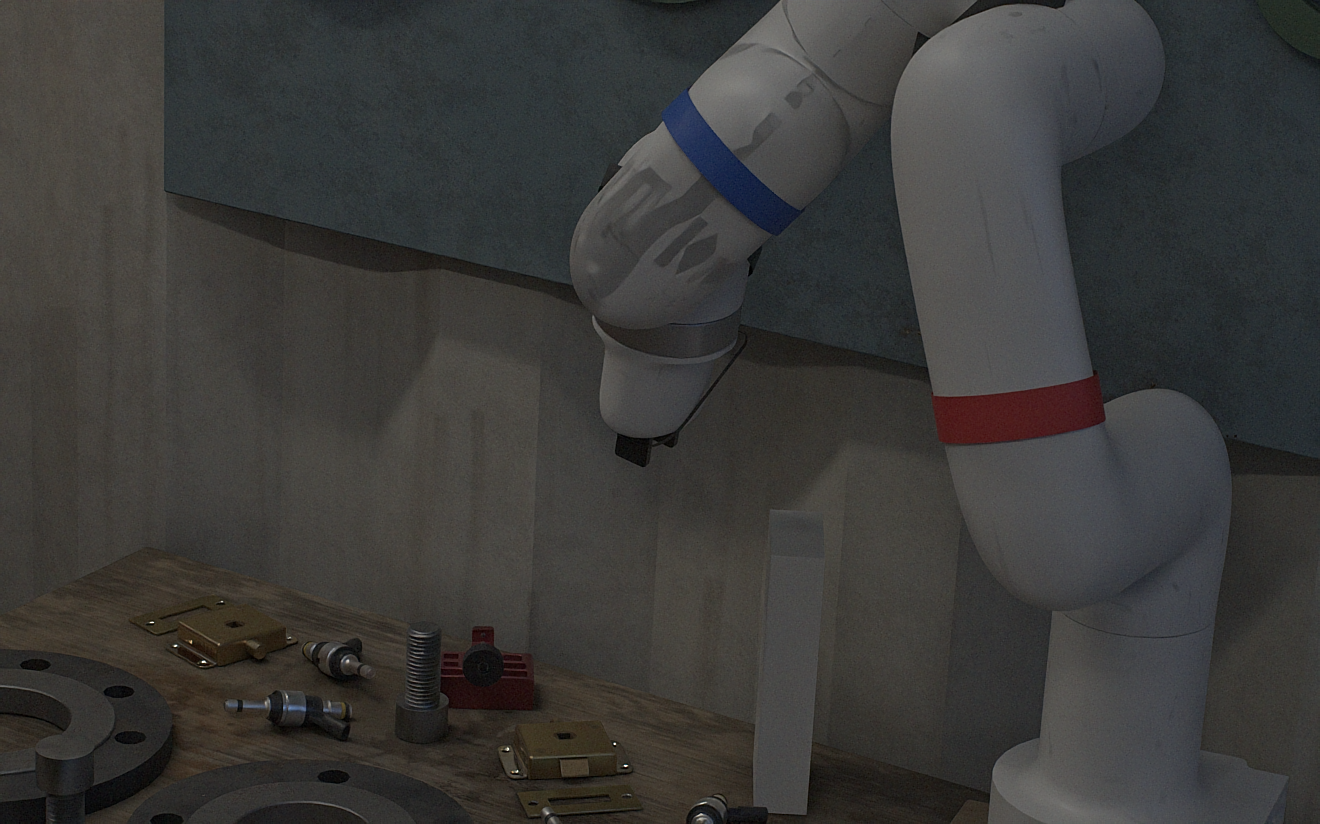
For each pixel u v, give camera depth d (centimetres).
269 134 205.4
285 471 219.1
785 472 198.9
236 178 207.6
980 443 156.9
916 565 193.0
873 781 193.5
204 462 219.5
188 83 207.5
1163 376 179.5
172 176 210.1
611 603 207.4
